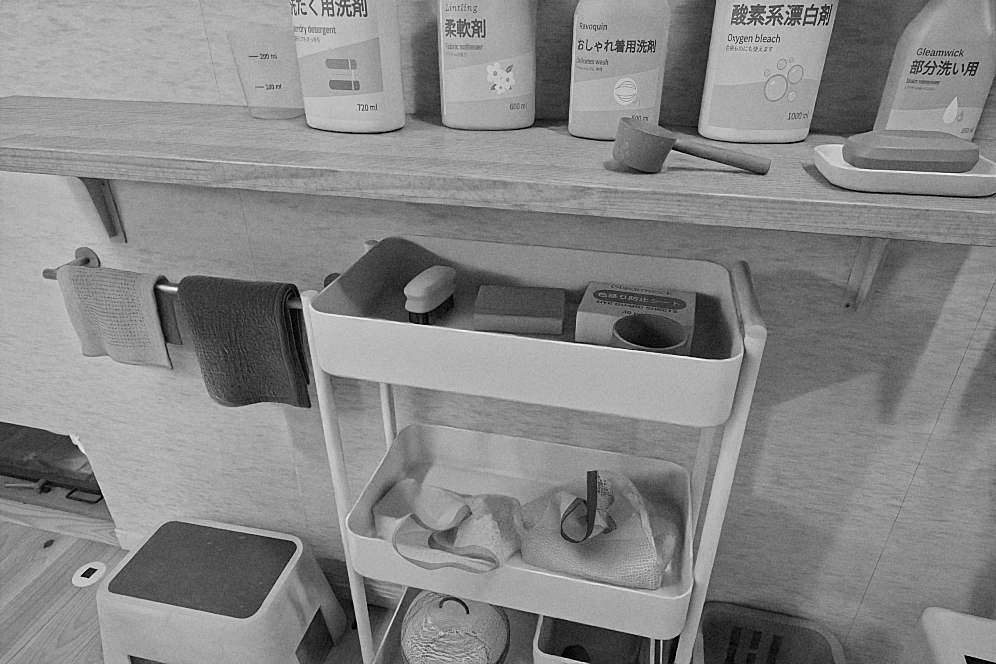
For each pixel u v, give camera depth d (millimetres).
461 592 765
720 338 699
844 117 640
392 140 612
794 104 578
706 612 973
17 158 593
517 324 718
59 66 831
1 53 843
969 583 870
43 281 1027
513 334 725
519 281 806
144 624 961
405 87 734
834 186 471
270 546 1061
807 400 798
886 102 562
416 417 971
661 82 587
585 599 717
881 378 761
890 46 603
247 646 937
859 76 620
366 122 629
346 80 611
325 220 844
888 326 730
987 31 511
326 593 1111
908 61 536
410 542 846
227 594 977
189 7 751
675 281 755
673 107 675
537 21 667
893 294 711
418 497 894
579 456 916
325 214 840
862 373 764
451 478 956
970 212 421
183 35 769
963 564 858
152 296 874
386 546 758
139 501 1252
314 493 1113
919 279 697
